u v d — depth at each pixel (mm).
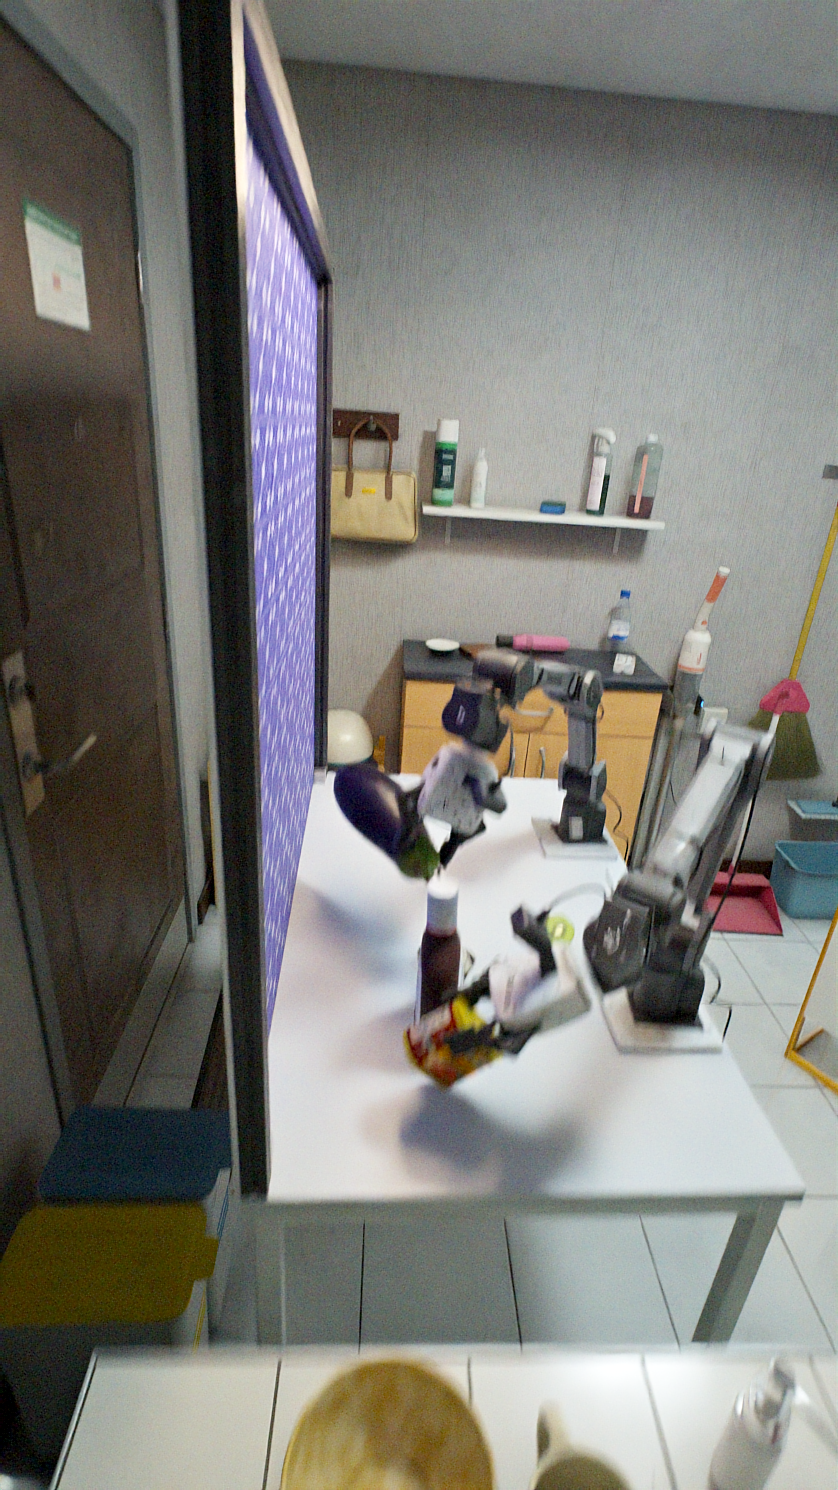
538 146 1885
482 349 2069
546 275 2002
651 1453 573
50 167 1169
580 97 1847
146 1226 1097
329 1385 545
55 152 1172
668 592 2375
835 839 2790
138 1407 578
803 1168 1709
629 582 2357
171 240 1773
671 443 2190
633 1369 623
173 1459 551
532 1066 970
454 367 2085
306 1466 523
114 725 1548
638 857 2722
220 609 522
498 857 1436
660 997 1024
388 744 2558
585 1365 624
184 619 2041
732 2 1436
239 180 426
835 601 2408
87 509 1360
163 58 1656
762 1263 1504
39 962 1222
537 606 2377
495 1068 963
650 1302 1422
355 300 2009
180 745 2024
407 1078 939
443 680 2121
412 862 1026
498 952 1176
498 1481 551
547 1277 1452
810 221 1974
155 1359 609
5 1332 988
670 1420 593
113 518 1489
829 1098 1900
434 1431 554
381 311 2022
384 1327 1353
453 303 2021
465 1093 924
